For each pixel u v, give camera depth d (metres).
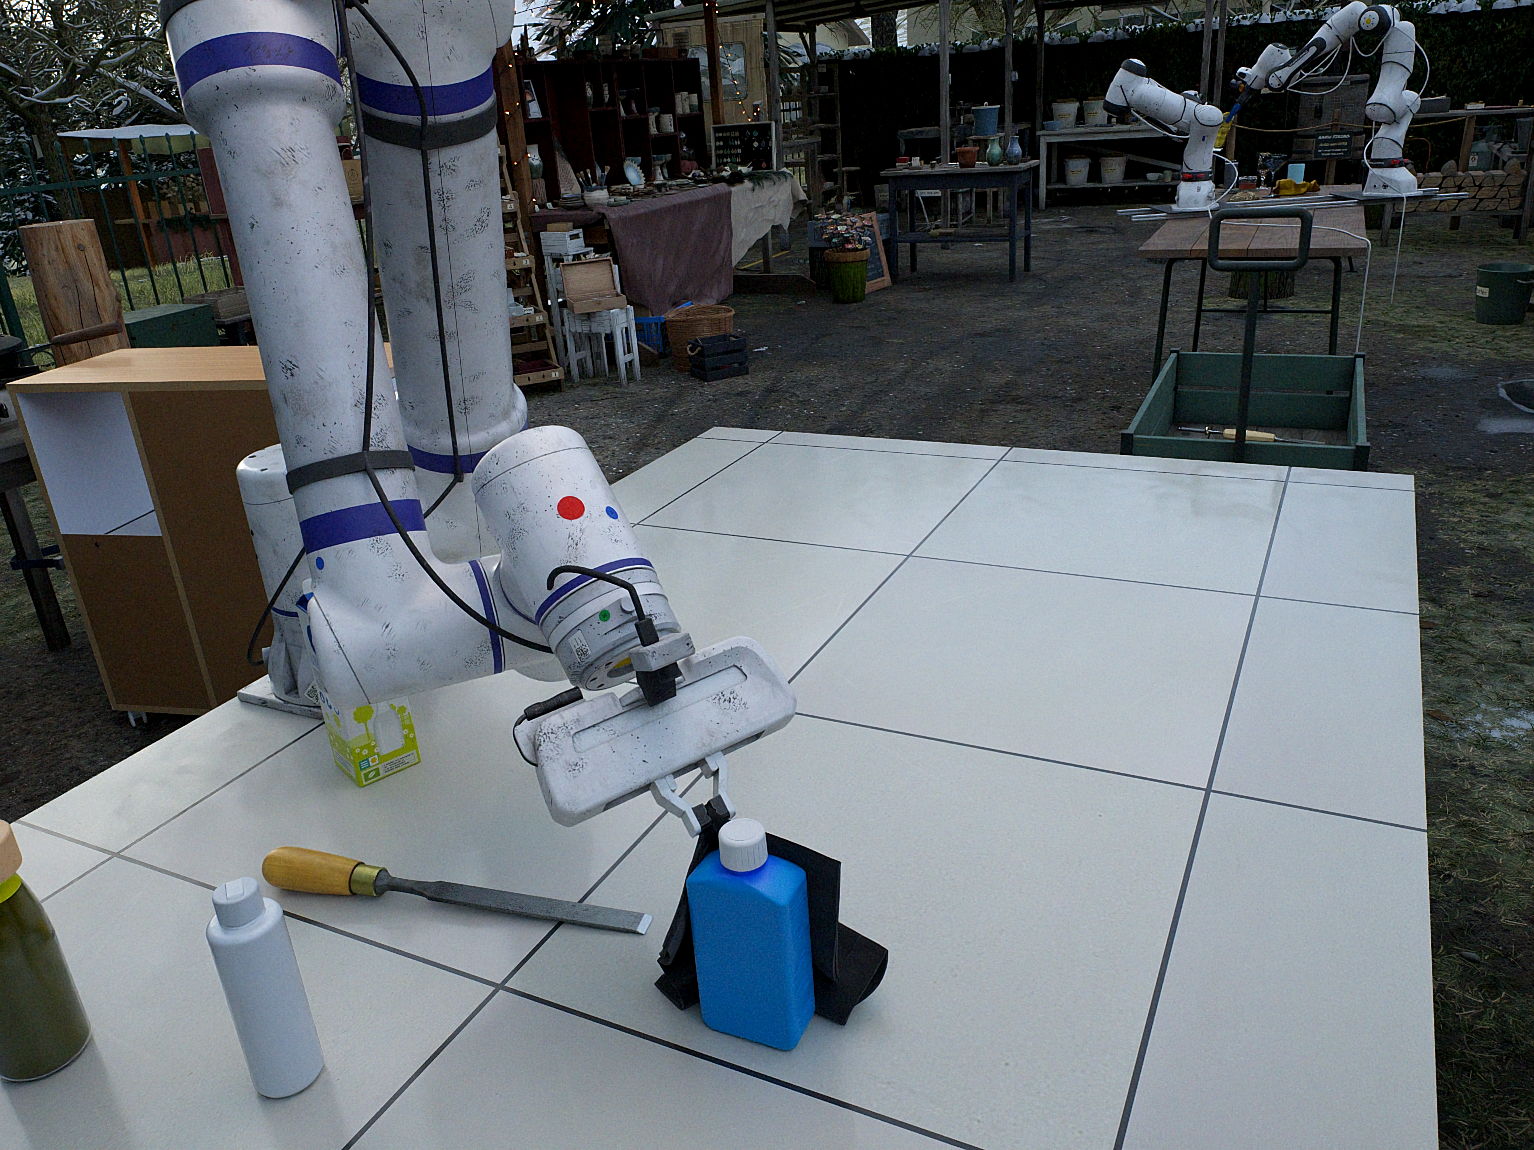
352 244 0.960
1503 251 7.785
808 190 12.211
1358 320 6.116
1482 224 8.959
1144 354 5.772
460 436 1.295
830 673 1.384
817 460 2.173
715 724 0.859
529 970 0.945
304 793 1.218
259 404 2.410
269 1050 0.817
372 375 0.922
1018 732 1.232
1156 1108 0.778
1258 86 4.892
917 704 1.301
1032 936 0.941
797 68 12.594
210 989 0.950
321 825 1.160
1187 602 1.497
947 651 1.416
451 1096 0.829
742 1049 0.851
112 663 2.788
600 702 0.844
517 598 0.930
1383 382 4.993
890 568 1.669
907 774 1.172
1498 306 5.786
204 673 2.734
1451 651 2.765
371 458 0.927
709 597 1.618
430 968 0.955
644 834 1.108
